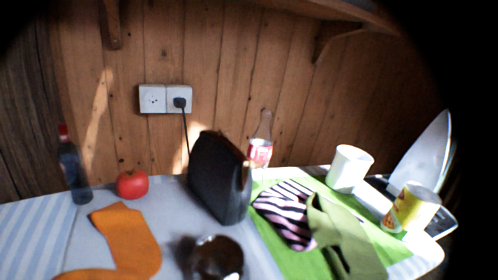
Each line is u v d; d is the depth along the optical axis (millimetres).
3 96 389
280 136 832
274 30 608
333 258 334
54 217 368
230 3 542
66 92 565
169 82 625
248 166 336
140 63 576
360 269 316
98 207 401
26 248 307
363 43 688
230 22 570
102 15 486
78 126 627
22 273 272
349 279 305
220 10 547
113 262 309
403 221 373
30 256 297
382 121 923
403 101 886
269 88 711
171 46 571
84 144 663
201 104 687
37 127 448
